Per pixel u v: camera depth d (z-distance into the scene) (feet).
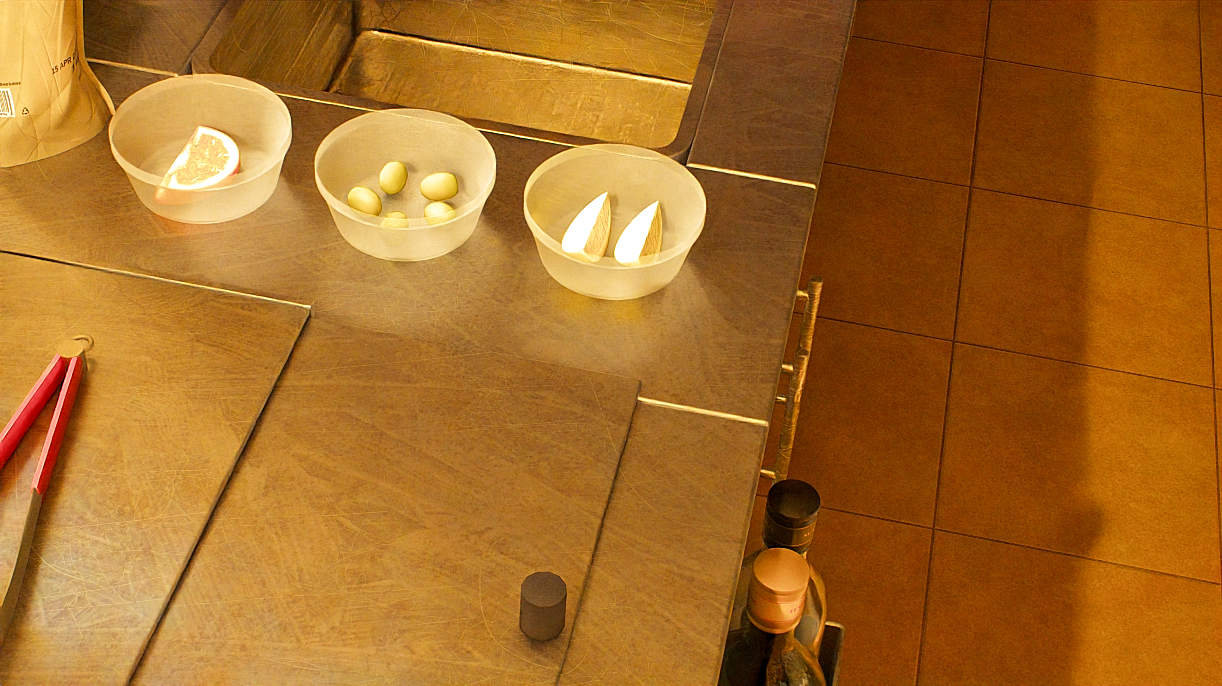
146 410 3.487
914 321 8.189
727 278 3.916
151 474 3.373
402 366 3.641
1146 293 8.415
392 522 3.352
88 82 4.085
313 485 3.405
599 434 3.539
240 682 3.083
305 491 3.393
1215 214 8.859
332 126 4.214
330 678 3.099
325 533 3.324
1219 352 8.158
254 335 3.649
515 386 3.619
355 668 3.117
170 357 3.592
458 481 3.432
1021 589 7.121
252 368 3.583
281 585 3.234
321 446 3.476
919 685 6.767
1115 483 7.552
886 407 7.791
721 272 3.929
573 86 5.487
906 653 6.868
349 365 3.635
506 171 4.133
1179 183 9.017
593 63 5.536
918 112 9.316
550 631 3.165
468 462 3.468
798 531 3.863
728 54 4.510
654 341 3.763
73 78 3.975
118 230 3.913
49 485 3.340
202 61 4.366
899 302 8.274
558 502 3.409
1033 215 8.775
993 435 7.709
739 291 3.888
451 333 3.746
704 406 3.638
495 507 3.392
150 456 3.404
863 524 7.313
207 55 4.385
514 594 3.249
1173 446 7.724
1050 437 7.720
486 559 3.302
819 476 7.484
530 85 5.478
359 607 3.209
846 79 9.486
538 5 5.440
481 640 3.173
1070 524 7.377
